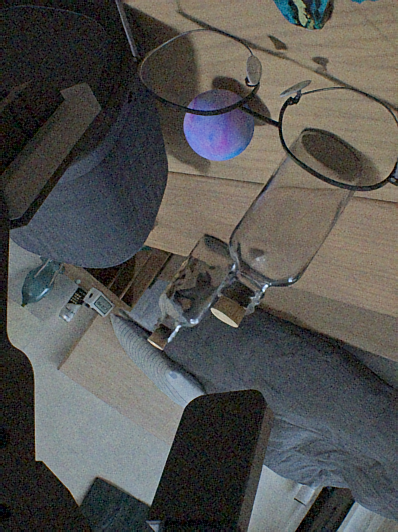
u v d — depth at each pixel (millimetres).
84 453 3172
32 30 342
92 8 343
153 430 3320
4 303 94
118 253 435
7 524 79
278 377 2172
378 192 360
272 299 2431
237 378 2336
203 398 177
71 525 98
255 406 167
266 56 313
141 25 353
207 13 309
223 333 2408
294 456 3081
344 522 4050
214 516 145
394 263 424
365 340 2074
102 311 2754
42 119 117
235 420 166
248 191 465
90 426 3168
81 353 3017
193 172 495
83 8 343
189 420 173
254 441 158
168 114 433
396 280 444
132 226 419
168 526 150
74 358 3000
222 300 329
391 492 2084
